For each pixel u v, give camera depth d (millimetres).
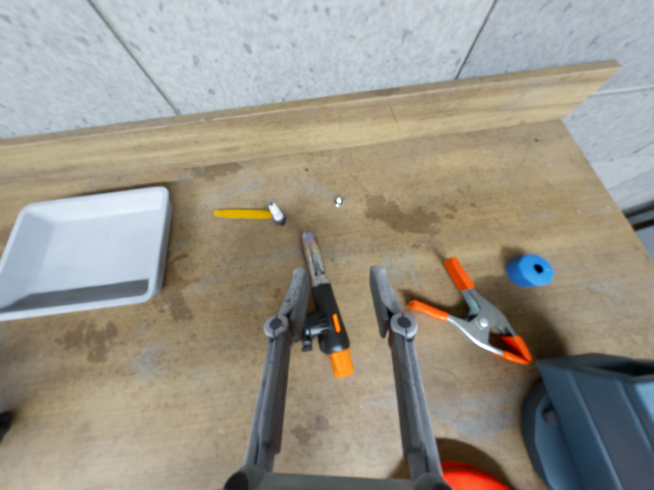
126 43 247
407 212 348
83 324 311
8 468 259
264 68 283
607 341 276
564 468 224
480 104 343
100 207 357
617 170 667
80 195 387
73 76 265
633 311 286
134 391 280
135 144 335
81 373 290
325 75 300
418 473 84
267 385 109
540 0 251
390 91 314
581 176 356
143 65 269
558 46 302
